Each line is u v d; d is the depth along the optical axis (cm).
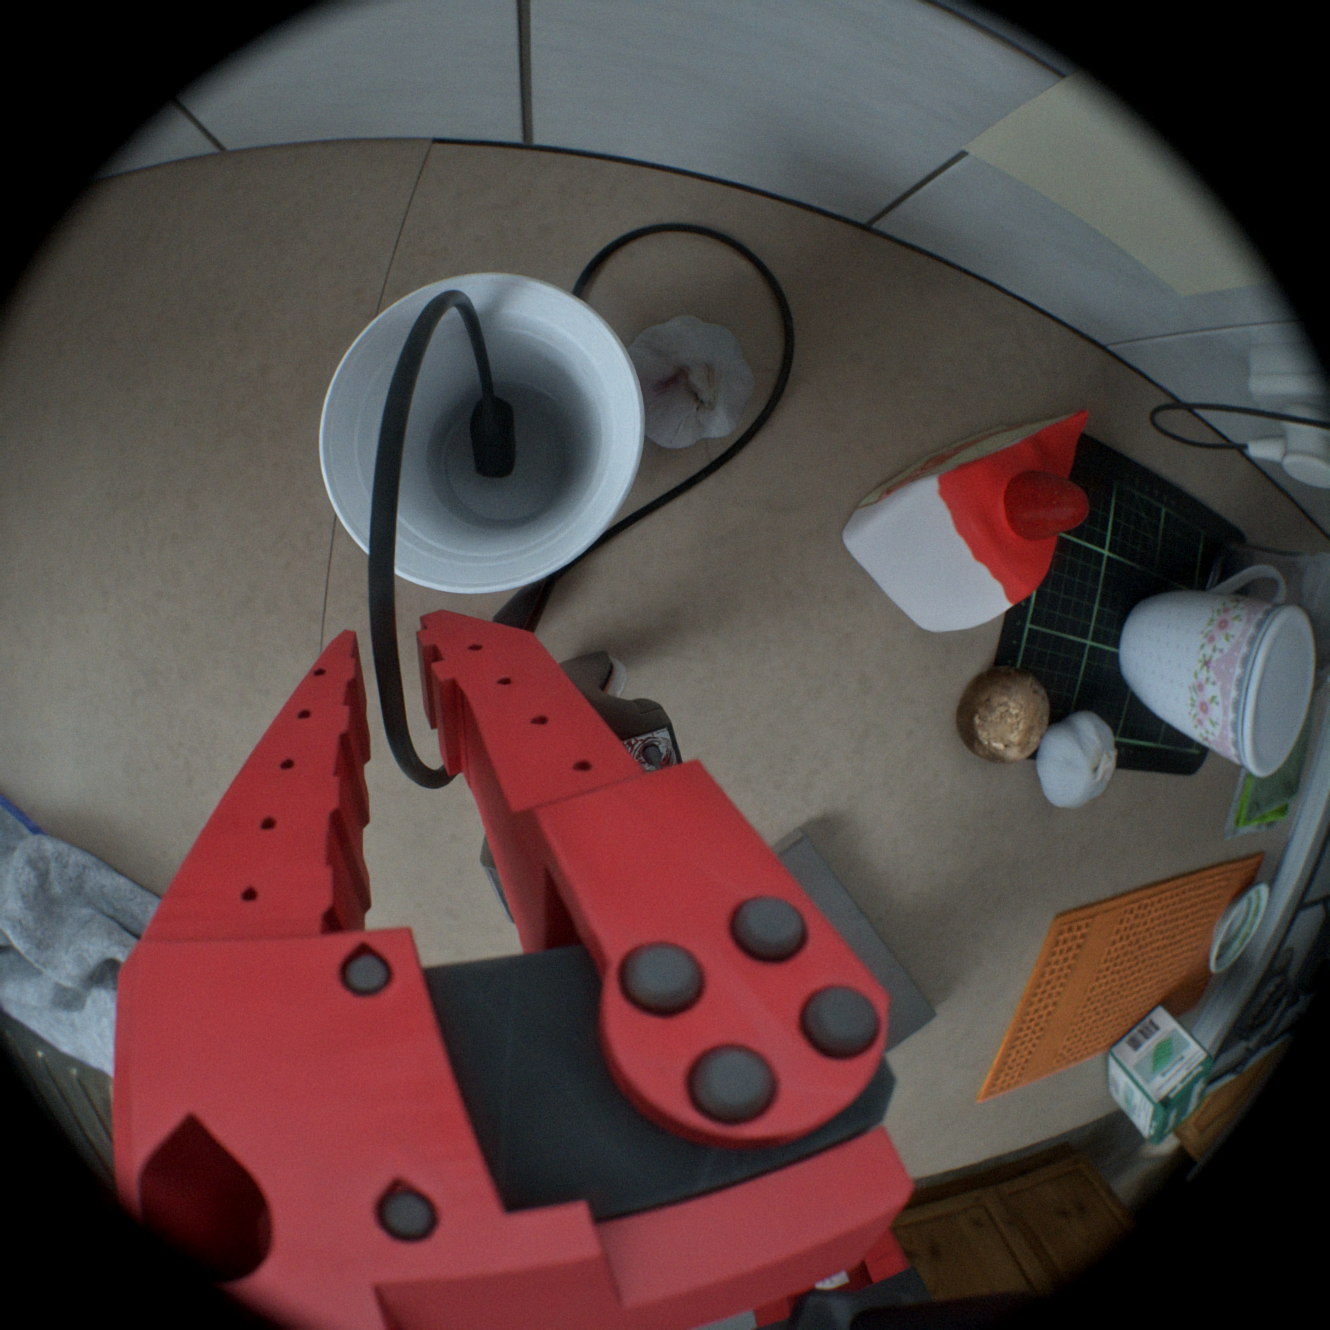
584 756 7.8
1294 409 16.1
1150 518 29.5
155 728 25.6
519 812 6.5
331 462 14.7
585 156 23.2
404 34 12.8
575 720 8.4
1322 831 40.3
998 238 20.9
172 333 21.4
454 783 28.1
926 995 35.2
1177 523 29.9
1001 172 16.0
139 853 26.8
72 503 22.3
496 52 14.5
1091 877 35.2
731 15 11.6
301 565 25.1
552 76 16.1
